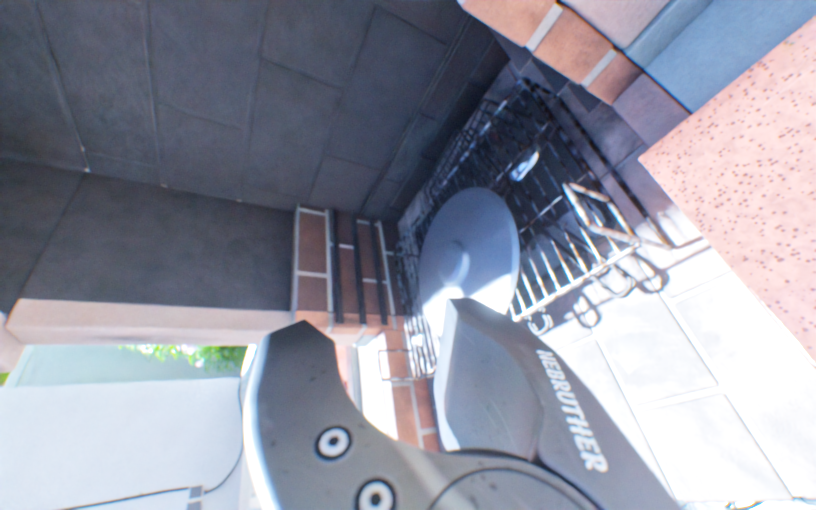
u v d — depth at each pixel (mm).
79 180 828
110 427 1804
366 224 1166
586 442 72
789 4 288
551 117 527
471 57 780
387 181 1066
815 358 225
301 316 854
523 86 745
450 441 144
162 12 610
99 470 1697
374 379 955
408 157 998
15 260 677
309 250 985
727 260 272
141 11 606
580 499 62
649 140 376
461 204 699
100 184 846
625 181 510
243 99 768
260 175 957
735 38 318
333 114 843
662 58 375
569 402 82
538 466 71
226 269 881
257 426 73
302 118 833
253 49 686
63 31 608
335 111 837
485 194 636
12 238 695
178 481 1814
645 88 388
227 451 1988
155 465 1806
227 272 878
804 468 321
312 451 67
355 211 1158
